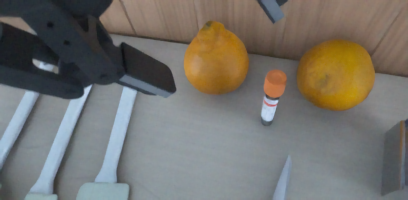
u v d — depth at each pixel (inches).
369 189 8.57
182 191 9.10
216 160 9.60
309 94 9.17
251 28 11.38
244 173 9.25
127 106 10.90
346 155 9.26
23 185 9.73
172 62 12.44
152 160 9.82
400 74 11.22
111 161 9.58
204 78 9.48
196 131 10.33
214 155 9.72
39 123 11.21
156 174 9.51
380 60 10.87
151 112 11.00
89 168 9.87
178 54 12.69
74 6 3.31
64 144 10.15
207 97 11.16
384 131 9.62
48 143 10.63
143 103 11.29
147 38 14.04
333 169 9.03
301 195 8.67
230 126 10.31
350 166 9.04
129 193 9.22
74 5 3.30
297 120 10.19
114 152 9.78
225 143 9.94
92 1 3.33
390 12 8.91
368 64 8.35
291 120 10.21
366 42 10.29
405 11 8.72
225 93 10.34
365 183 8.68
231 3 10.51
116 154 9.73
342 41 8.68
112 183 9.11
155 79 5.46
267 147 9.70
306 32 10.71
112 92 11.78
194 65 9.46
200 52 9.20
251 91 11.13
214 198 8.87
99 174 9.33
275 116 10.37
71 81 4.56
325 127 9.92
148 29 13.36
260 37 11.70
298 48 11.62
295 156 9.41
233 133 10.14
